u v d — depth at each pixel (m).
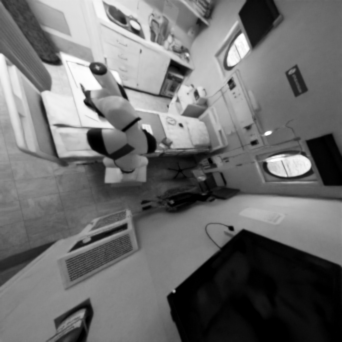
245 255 0.429
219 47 1.382
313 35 0.800
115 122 0.295
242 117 1.318
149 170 1.834
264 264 0.378
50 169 1.230
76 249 0.587
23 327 0.398
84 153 0.925
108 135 0.286
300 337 0.215
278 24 0.921
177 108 1.898
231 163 1.679
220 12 1.273
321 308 0.249
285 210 0.863
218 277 0.364
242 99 1.266
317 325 0.226
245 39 1.120
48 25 1.253
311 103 0.888
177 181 2.074
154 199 1.766
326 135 0.833
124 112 0.285
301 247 0.504
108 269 0.602
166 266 0.546
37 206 1.120
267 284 0.316
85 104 0.775
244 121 1.310
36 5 1.111
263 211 0.915
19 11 1.027
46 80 1.033
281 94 1.021
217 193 1.588
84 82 0.811
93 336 0.336
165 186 1.920
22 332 0.383
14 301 0.515
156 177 1.871
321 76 0.816
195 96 1.600
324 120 0.856
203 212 1.149
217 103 1.615
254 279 0.336
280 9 0.897
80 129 0.948
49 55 1.376
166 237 0.809
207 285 0.345
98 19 1.084
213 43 1.436
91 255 0.592
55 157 0.841
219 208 1.174
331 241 0.505
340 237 0.517
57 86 1.439
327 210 0.753
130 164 0.383
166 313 0.357
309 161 0.963
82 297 0.469
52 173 1.231
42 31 1.204
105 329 0.347
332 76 0.779
